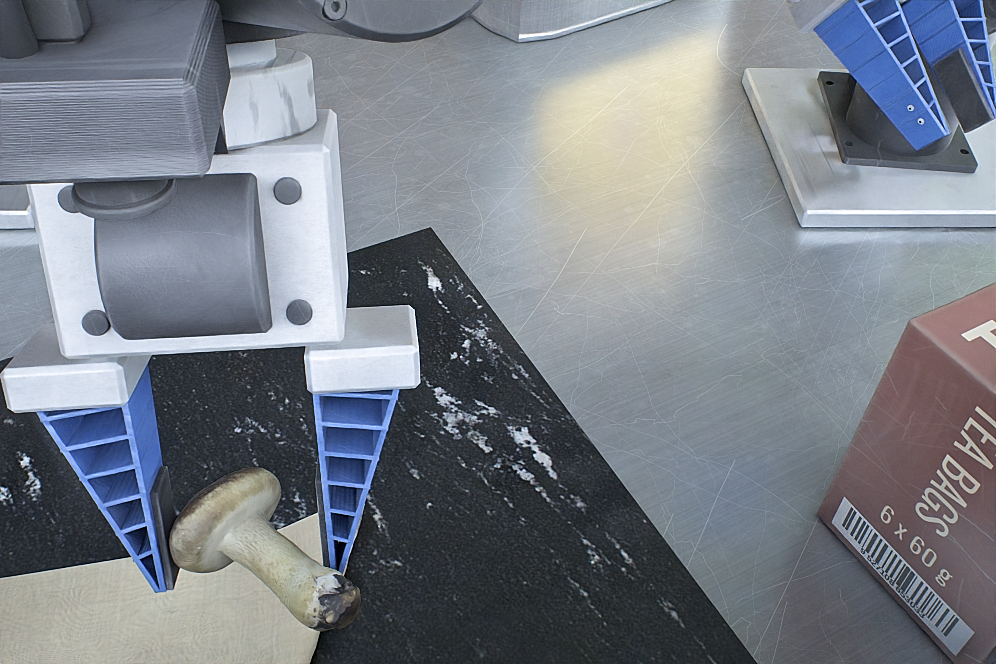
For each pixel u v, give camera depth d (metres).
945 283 0.523
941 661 0.369
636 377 0.467
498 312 0.496
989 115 0.386
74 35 0.142
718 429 0.446
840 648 0.372
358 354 0.238
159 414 0.439
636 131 0.617
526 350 0.477
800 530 0.409
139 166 0.141
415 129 0.610
